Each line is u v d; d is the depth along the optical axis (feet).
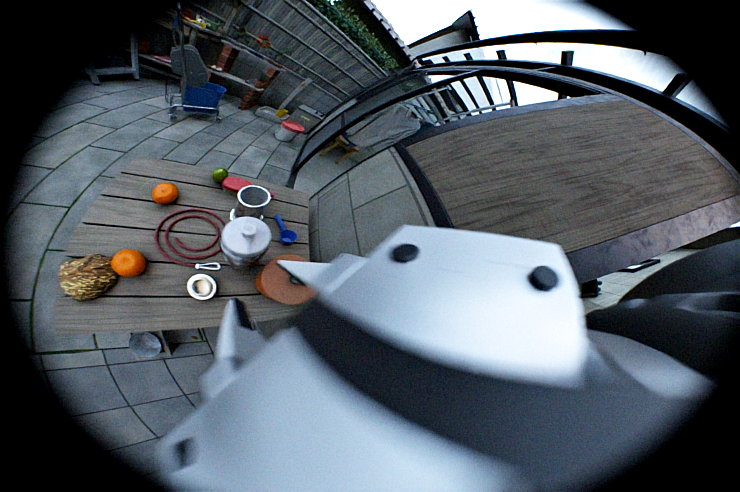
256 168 2.601
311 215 1.970
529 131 0.395
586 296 2.294
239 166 2.141
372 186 1.310
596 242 0.271
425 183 0.979
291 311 1.070
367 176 1.372
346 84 2.086
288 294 0.737
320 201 1.871
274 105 2.283
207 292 0.495
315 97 2.599
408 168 1.073
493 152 0.653
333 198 1.679
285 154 3.478
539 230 0.539
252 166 2.484
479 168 0.742
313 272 0.164
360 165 1.474
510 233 0.653
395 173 1.165
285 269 0.227
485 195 0.740
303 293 0.820
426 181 0.975
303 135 4.327
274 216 1.227
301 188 3.907
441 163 0.912
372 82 2.111
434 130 0.926
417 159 1.039
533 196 0.543
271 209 1.209
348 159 6.965
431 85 0.885
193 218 0.534
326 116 4.269
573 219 0.379
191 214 0.515
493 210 0.715
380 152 1.321
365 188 1.363
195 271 0.513
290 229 1.355
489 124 0.590
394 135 3.407
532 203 0.554
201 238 0.598
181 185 0.378
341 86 2.184
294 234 1.266
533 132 0.376
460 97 2.433
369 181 1.344
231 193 0.827
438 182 0.932
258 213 0.878
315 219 1.875
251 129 2.100
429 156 0.972
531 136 0.406
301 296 0.801
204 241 0.619
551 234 0.488
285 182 3.434
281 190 1.338
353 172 1.527
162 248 0.296
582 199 0.308
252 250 0.449
